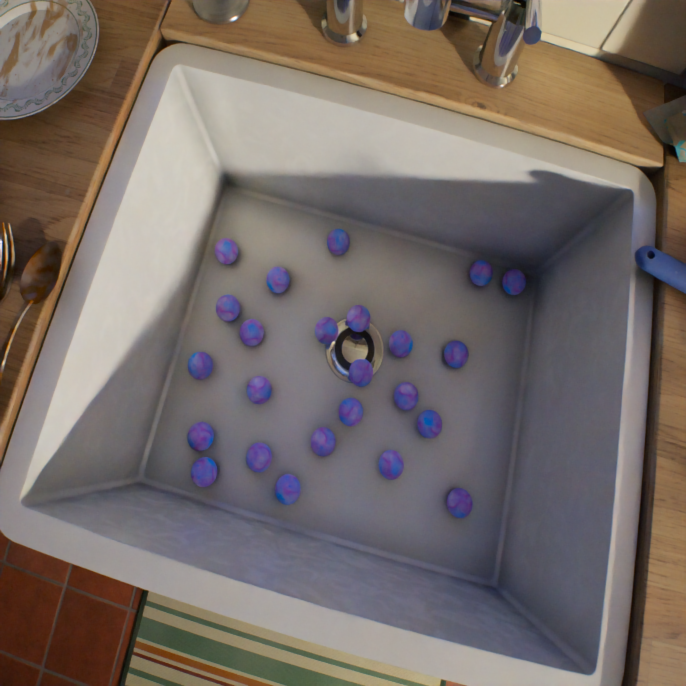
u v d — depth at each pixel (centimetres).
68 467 42.2
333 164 55.8
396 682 111.8
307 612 34.9
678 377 39.5
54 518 35.7
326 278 65.5
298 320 64.0
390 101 45.9
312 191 63.2
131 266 46.5
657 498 37.0
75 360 40.2
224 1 45.9
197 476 55.3
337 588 40.2
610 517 37.7
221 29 46.0
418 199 57.9
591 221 51.8
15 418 37.4
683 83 47.1
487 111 45.0
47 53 43.7
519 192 50.8
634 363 40.6
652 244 43.5
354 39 45.6
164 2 46.6
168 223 52.6
